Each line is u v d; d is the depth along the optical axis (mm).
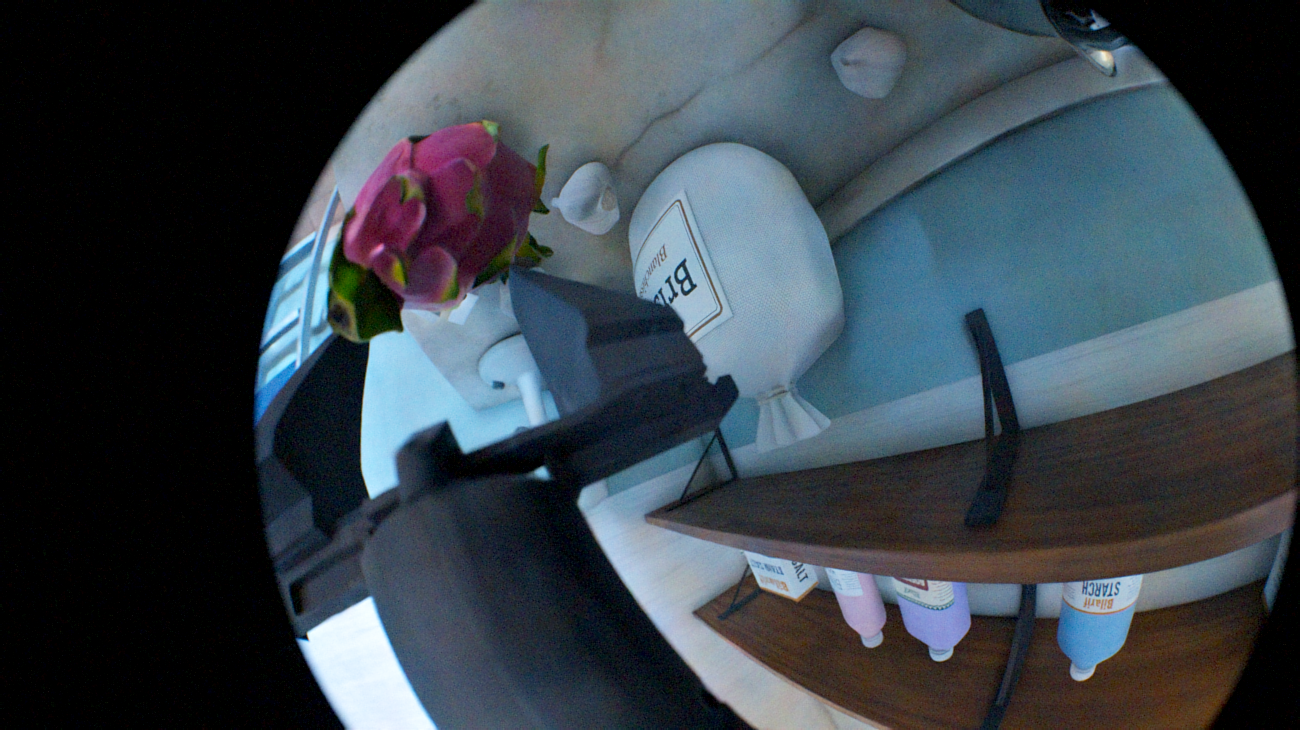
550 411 611
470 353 307
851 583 352
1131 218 110
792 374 283
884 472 362
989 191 217
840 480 405
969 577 145
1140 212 97
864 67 109
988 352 284
